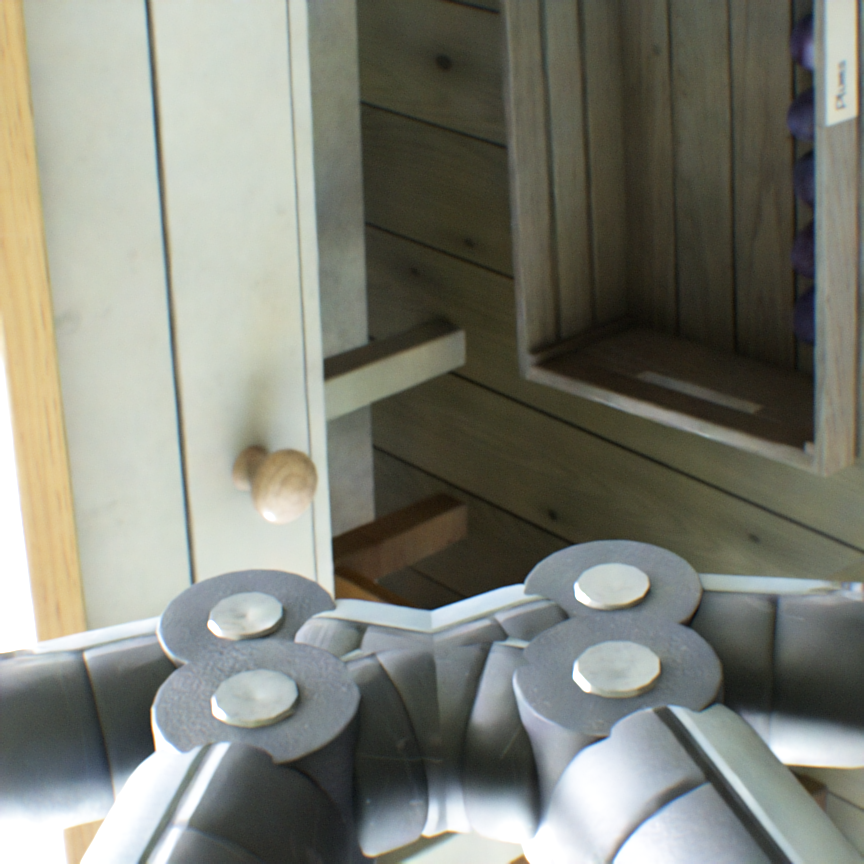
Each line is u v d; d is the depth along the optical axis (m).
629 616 0.176
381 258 1.819
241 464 0.931
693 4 1.440
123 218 0.850
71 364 0.855
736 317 1.503
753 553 1.576
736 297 1.497
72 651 0.179
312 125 1.747
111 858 0.153
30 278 0.768
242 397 0.923
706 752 0.159
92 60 0.815
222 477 0.930
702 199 1.493
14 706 0.173
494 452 1.782
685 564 0.184
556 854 0.164
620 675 0.168
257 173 0.889
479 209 1.698
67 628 0.833
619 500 1.677
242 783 0.159
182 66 0.843
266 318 0.918
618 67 1.513
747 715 0.176
